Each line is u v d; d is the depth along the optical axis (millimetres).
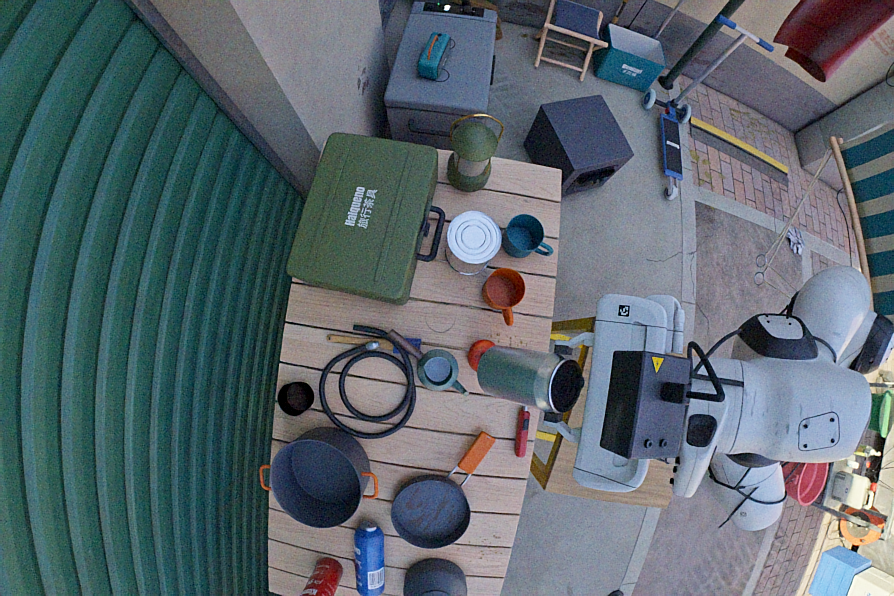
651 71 1351
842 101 1047
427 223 674
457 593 592
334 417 692
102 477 421
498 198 742
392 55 1550
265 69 534
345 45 839
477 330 716
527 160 1482
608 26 1310
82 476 371
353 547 672
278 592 657
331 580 594
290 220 1133
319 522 589
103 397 438
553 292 721
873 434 1293
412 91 1073
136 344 521
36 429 292
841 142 522
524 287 648
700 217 1453
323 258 611
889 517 684
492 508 679
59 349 343
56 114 264
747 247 1437
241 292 907
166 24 376
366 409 702
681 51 1377
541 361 341
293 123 735
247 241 882
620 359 196
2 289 239
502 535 672
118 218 434
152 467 567
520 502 679
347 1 751
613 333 309
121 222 447
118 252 454
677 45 1349
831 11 444
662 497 677
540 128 1267
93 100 321
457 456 691
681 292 1417
